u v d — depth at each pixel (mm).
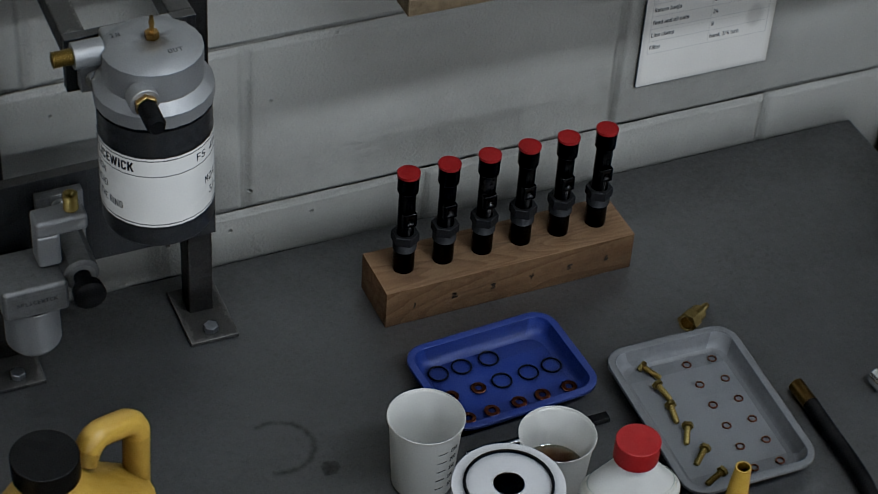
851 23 2206
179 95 1537
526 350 1985
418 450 1780
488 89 2052
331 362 1960
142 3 1811
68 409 1891
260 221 2044
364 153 2041
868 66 2265
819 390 1969
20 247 1832
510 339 1993
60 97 1841
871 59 2259
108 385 1918
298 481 1843
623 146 2187
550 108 2105
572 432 1826
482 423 1884
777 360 1998
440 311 2017
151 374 1933
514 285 2036
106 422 1491
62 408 1892
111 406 1898
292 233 2073
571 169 1996
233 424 1891
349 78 1968
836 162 2241
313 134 1997
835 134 2280
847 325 2042
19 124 1842
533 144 1963
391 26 1946
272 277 2046
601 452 1892
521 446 1672
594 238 2051
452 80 2024
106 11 1800
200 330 1975
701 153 2245
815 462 1896
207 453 1861
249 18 1871
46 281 1767
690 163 2223
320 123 1991
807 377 1982
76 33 1592
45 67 1812
